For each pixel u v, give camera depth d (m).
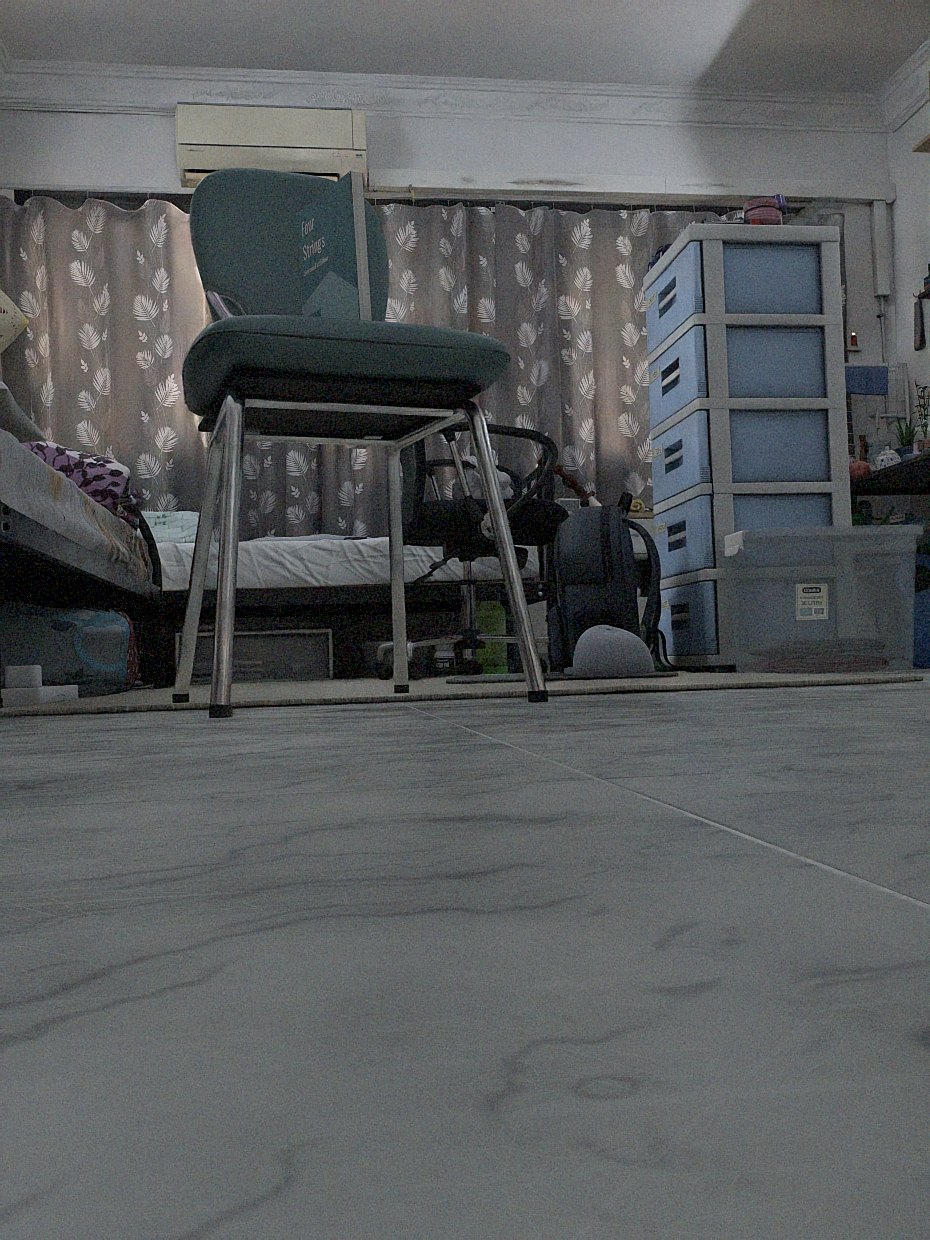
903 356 5.264
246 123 4.720
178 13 4.403
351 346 1.312
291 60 4.768
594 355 5.058
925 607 2.642
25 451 2.009
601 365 5.057
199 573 1.633
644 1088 0.132
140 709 1.487
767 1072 0.136
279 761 0.616
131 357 4.742
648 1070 0.138
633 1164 0.112
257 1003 0.171
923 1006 0.159
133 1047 0.153
